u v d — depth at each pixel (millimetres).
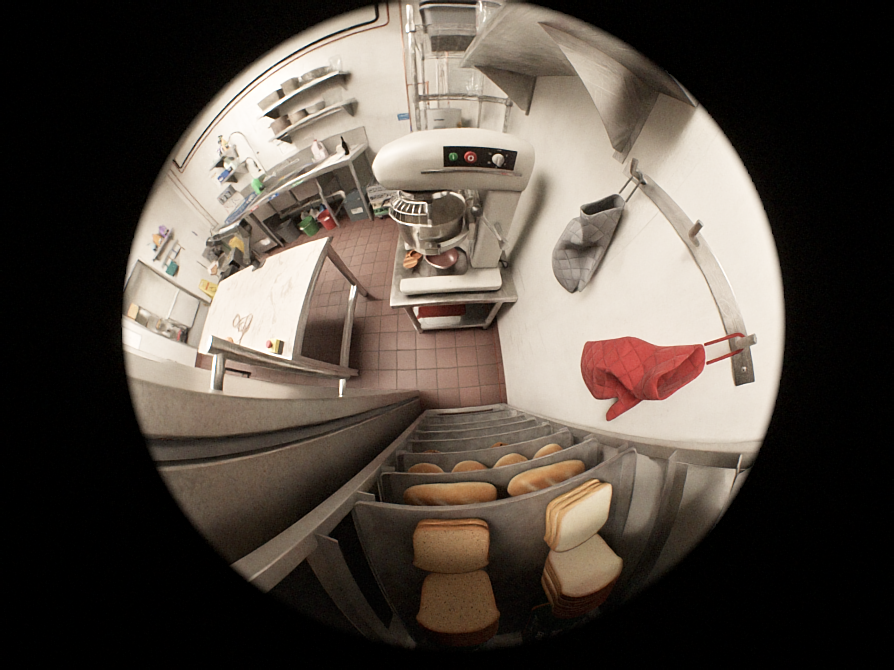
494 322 1335
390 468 254
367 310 1445
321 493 143
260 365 144
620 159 148
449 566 91
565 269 388
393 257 1658
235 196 944
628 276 233
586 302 376
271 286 715
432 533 119
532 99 266
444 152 294
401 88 698
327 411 234
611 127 100
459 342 1358
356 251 1704
